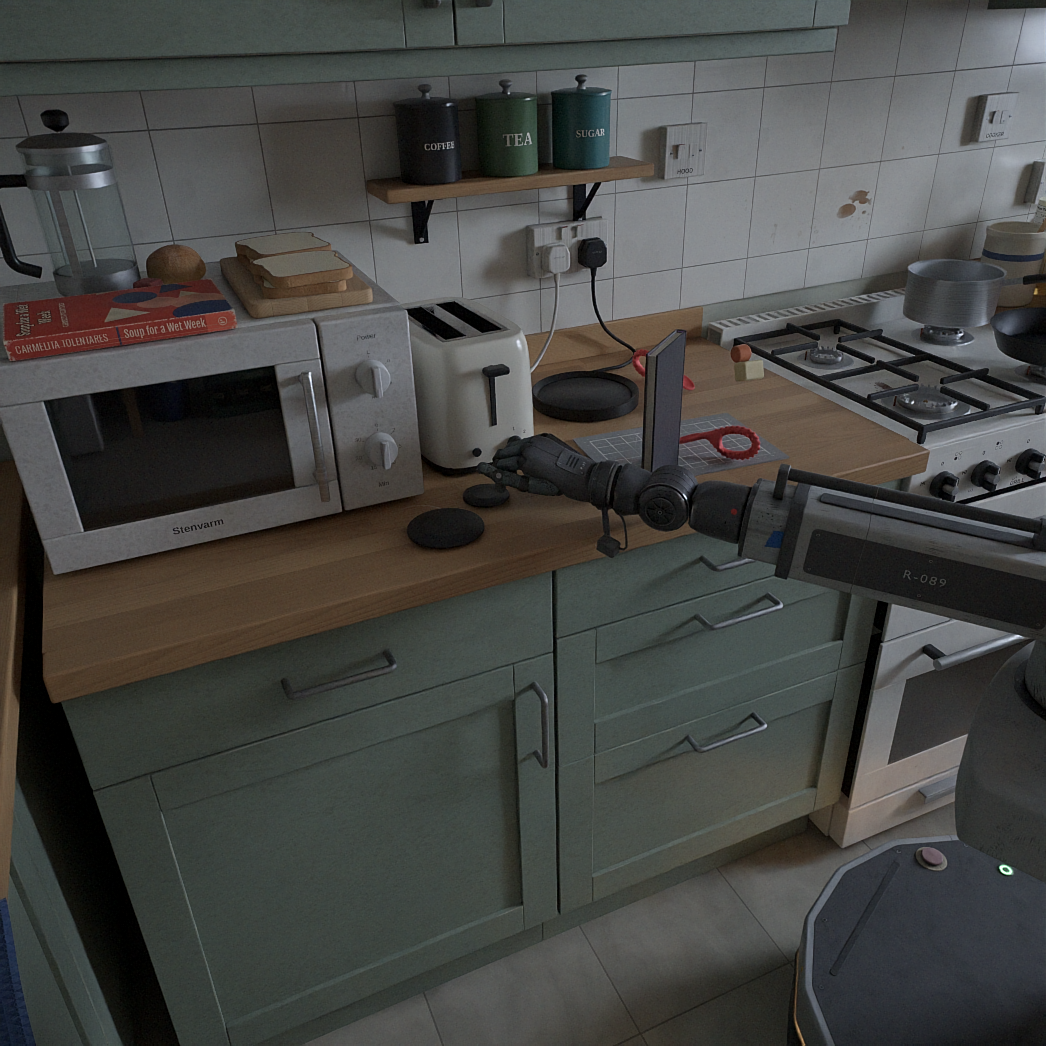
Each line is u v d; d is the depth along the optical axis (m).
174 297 1.100
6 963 0.661
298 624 1.041
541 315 1.682
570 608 1.257
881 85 1.764
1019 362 1.712
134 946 1.708
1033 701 1.062
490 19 1.123
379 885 1.356
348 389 1.132
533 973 1.636
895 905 1.449
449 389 1.250
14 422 0.994
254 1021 1.363
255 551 1.151
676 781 1.542
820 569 1.067
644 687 1.404
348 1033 1.552
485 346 1.250
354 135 1.413
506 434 1.314
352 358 1.116
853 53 1.708
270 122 1.358
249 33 1.027
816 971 1.355
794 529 1.054
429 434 1.307
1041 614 0.996
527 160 1.434
